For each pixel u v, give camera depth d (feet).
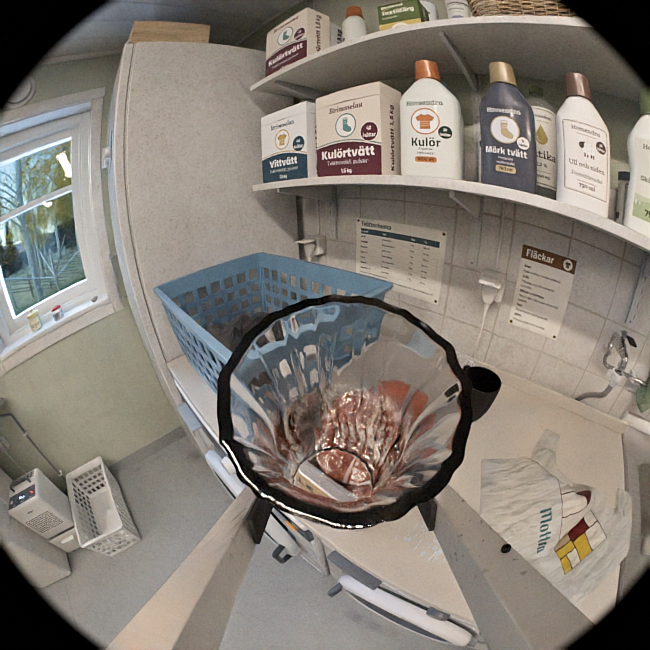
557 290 1.553
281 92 1.936
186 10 1.108
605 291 1.229
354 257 2.874
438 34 0.747
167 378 2.413
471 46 0.776
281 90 1.880
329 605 2.170
